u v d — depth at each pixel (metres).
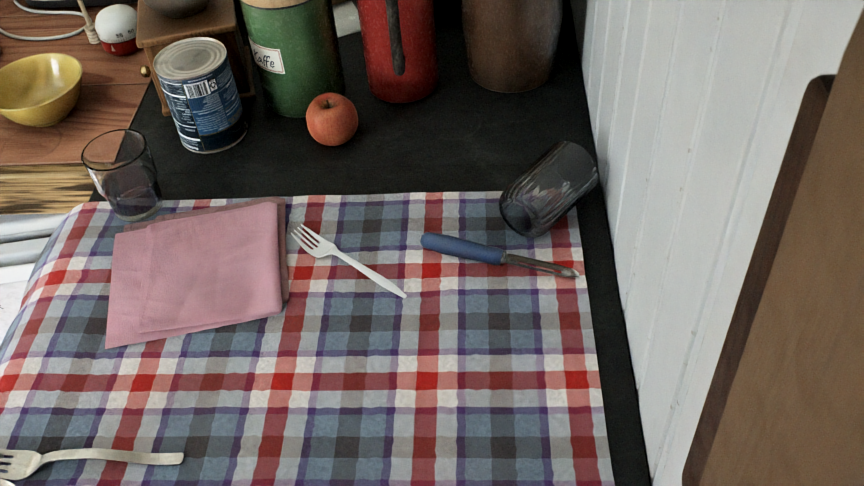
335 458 0.700
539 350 0.761
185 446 0.719
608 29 0.851
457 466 0.685
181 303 0.822
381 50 0.995
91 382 0.774
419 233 0.878
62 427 0.741
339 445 0.708
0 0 1.327
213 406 0.744
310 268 0.856
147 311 0.819
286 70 0.990
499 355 0.760
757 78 0.391
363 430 0.717
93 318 0.827
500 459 0.687
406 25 0.967
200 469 0.702
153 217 0.929
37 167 1.016
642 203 0.685
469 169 0.953
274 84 1.013
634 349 0.738
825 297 0.244
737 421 0.340
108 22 1.145
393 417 0.723
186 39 0.986
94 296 0.846
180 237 0.888
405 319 0.799
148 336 0.803
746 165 0.411
